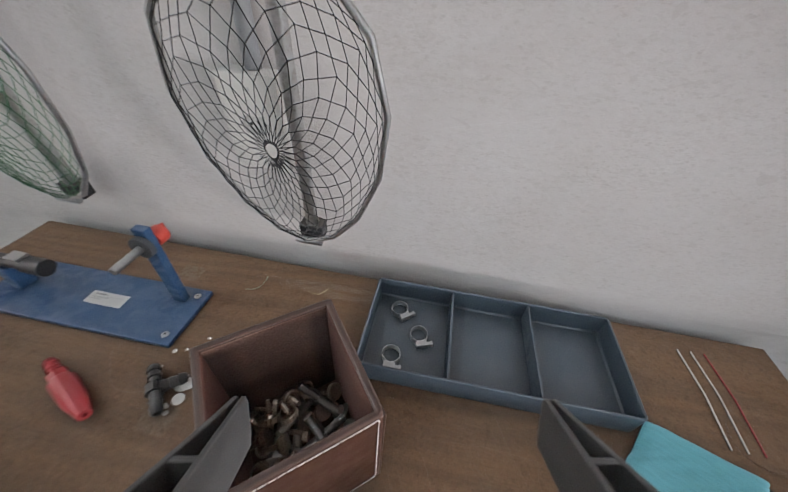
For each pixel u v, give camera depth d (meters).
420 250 0.531
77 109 0.470
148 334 0.445
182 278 0.534
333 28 0.346
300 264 0.607
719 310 0.503
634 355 0.484
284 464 0.213
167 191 0.545
